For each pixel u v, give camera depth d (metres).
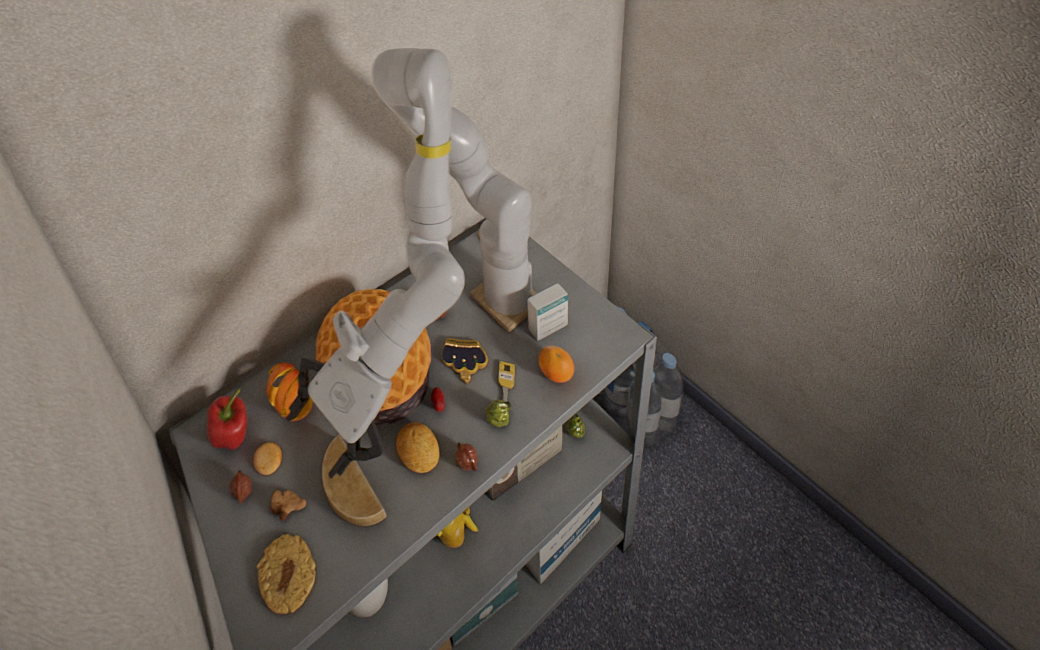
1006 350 1.003
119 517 0.661
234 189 1.036
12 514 0.406
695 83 1.347
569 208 1.624
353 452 0.838
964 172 0.965
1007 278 0.965
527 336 1.146
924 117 0.986
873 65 1.023
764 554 1.401
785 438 1.489
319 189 1.137
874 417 1.257
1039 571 1.082
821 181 1.175
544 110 1.418
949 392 1.107
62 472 0.538
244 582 0.889
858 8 1.012
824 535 1.411
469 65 1.234
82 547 0.511
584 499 1.204
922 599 1.290
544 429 0.996
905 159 1.032
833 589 1.329
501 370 1.092
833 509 1.423
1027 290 0.948
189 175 0.981
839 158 1.129
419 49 0.854
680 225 1.539
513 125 1.377
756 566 1.386
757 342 1.457
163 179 0.959
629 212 1.690
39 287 0.723
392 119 1.173
